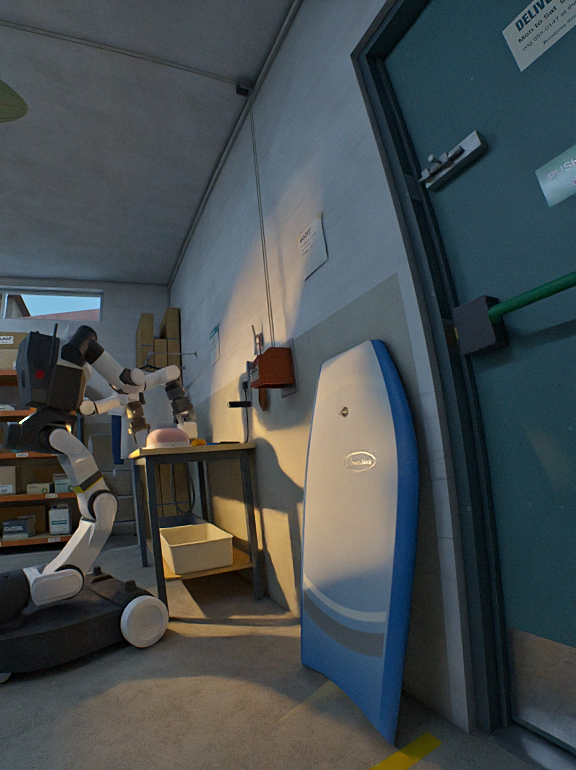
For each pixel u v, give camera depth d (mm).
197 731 799
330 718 817
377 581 829
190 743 757
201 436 2914
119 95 1840
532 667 670
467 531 790
